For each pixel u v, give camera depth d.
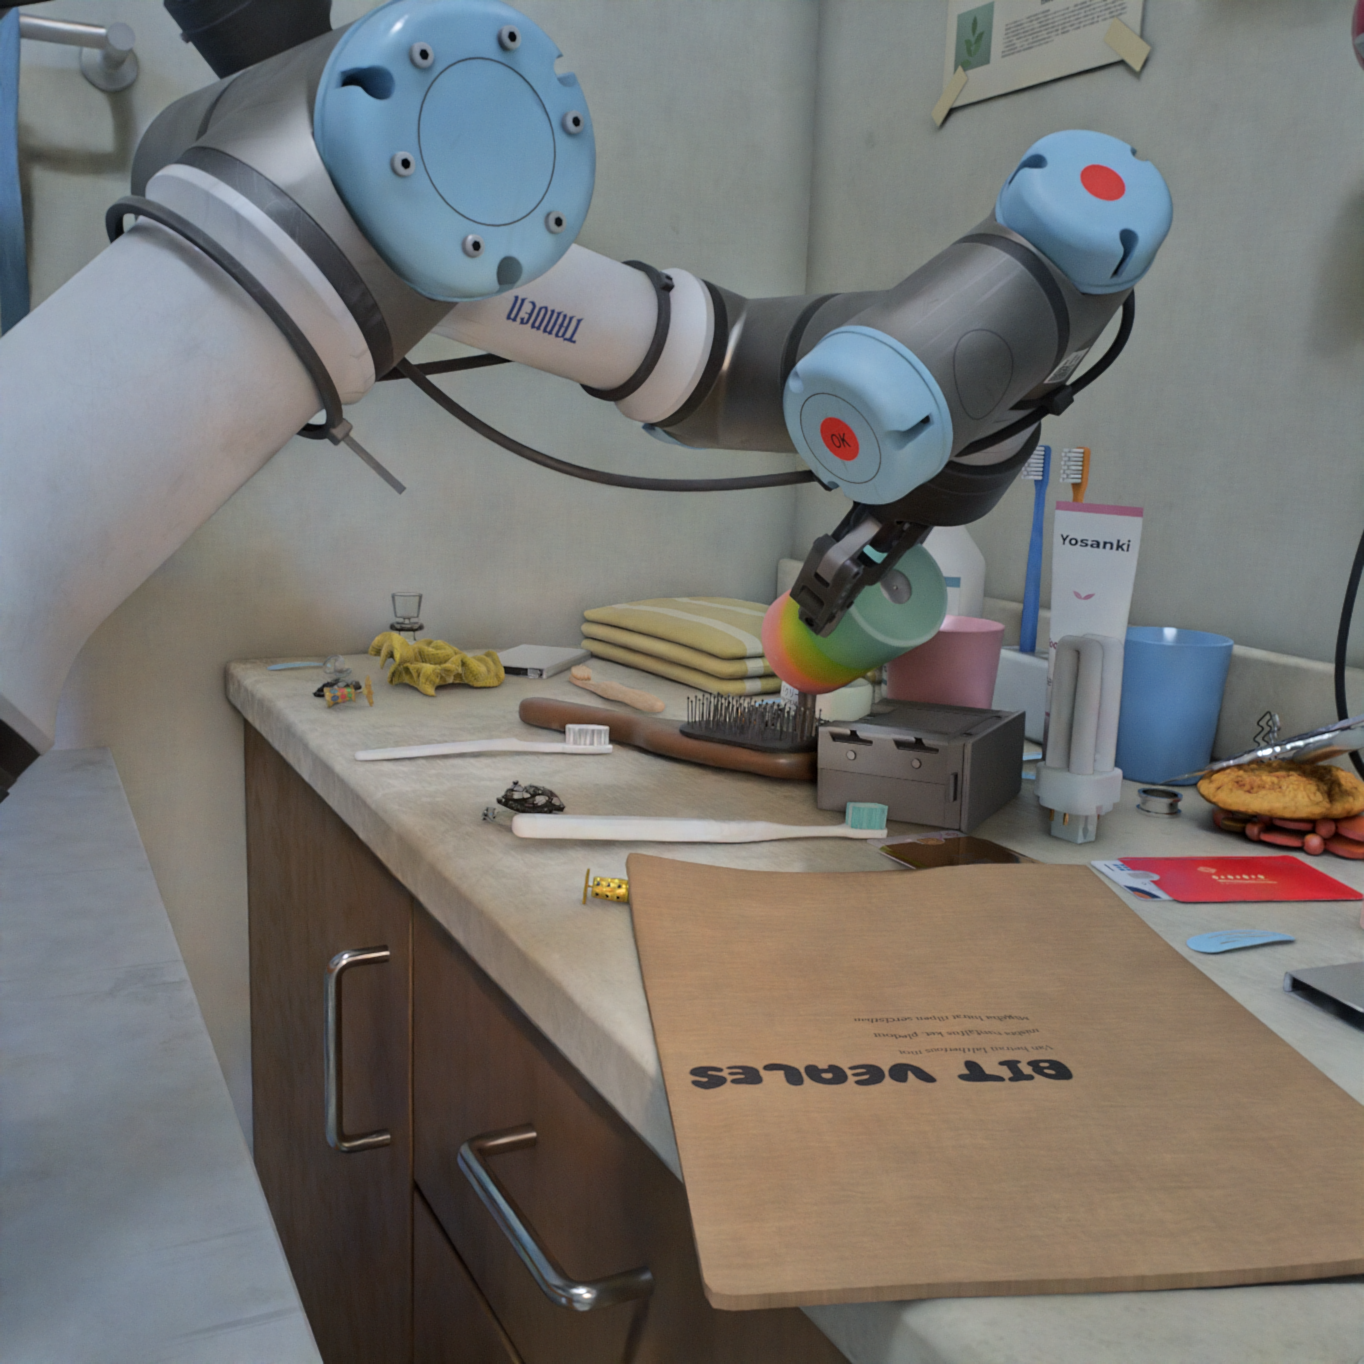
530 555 1.230
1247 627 0.880
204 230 0.341
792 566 1.320
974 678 0.830
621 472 1.256
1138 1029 0.470
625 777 0.796
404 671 1.019
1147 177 0.523
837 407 0.492
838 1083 0.425
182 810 1.132
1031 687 0.919
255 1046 1.159
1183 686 0.805
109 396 0.327
